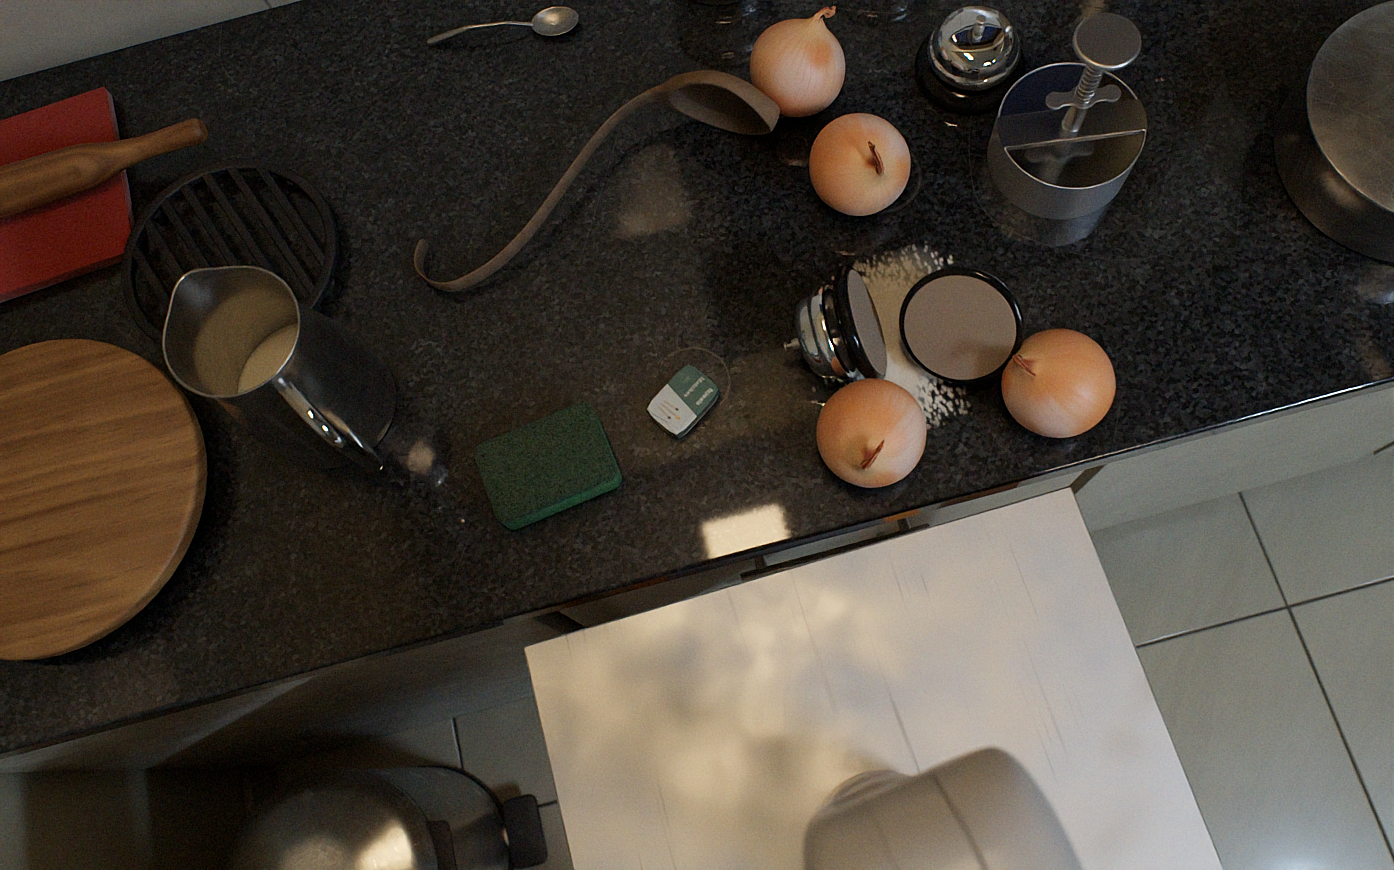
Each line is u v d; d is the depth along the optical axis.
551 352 0.880
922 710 0.750
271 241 0.932
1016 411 0.791
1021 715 0.743
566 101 0.949
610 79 0.952
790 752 0.749
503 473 0.819
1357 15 0.833
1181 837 0.713
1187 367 0.832
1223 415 0.819
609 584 0.820
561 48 0.966
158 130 0.925
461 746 1.634
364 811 1.252
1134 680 0.744
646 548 0.826
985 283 0.780
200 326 0.761
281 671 0.821
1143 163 0.886
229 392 0.819
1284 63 0.902
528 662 0.782
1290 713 1.550
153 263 0.935
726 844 0.735
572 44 0.966
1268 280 0.847
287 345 0.844
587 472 0.814
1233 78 0.902
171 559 0.820
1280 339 0.833
